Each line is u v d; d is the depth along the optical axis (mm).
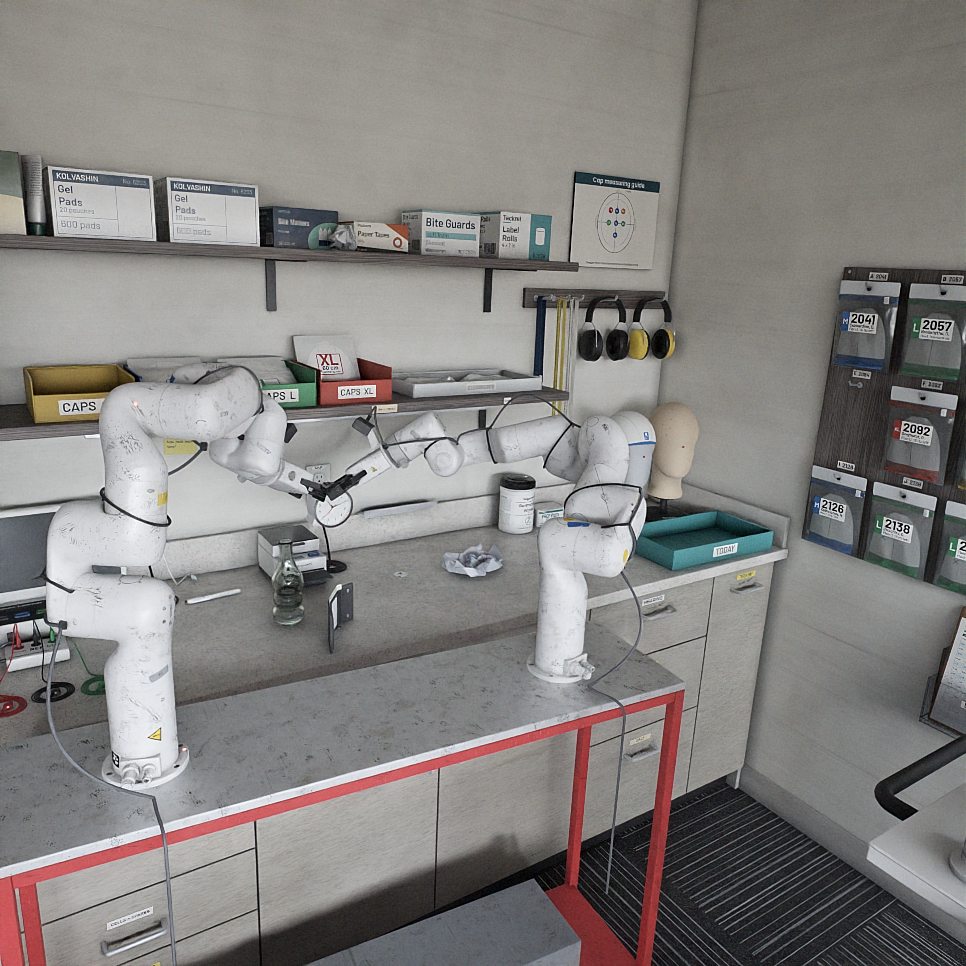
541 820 2165
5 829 1080
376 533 2313
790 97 2274
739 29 2392
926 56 1953
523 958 1636
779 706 2543
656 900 1684
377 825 1847
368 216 2084
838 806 2399
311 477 1712
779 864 2375
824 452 2289
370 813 1827
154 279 1837
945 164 1944
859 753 2320
